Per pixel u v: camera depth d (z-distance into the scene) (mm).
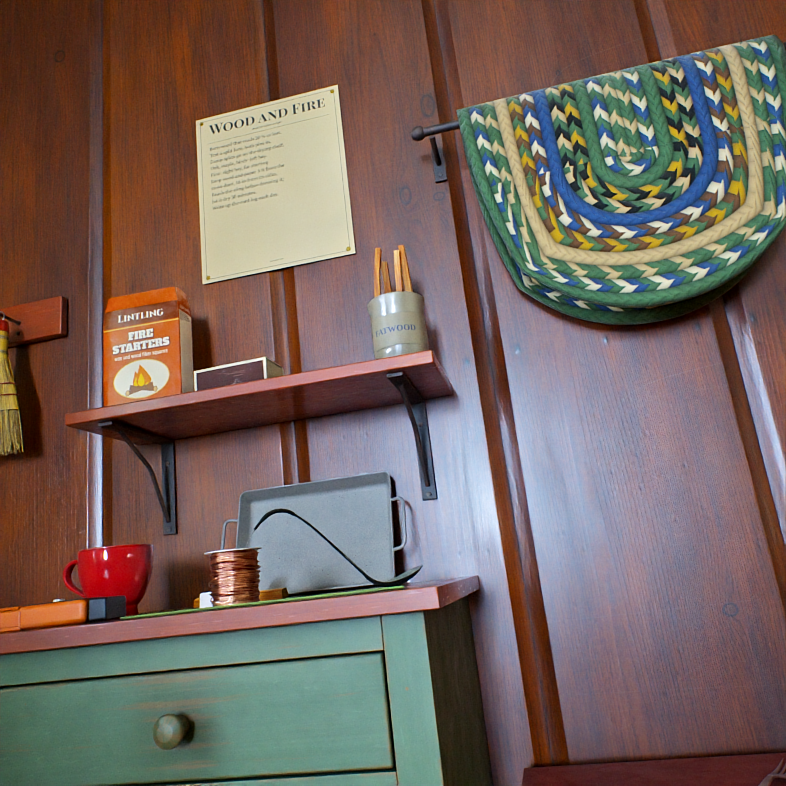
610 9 1235
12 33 1553
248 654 710
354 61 1330
